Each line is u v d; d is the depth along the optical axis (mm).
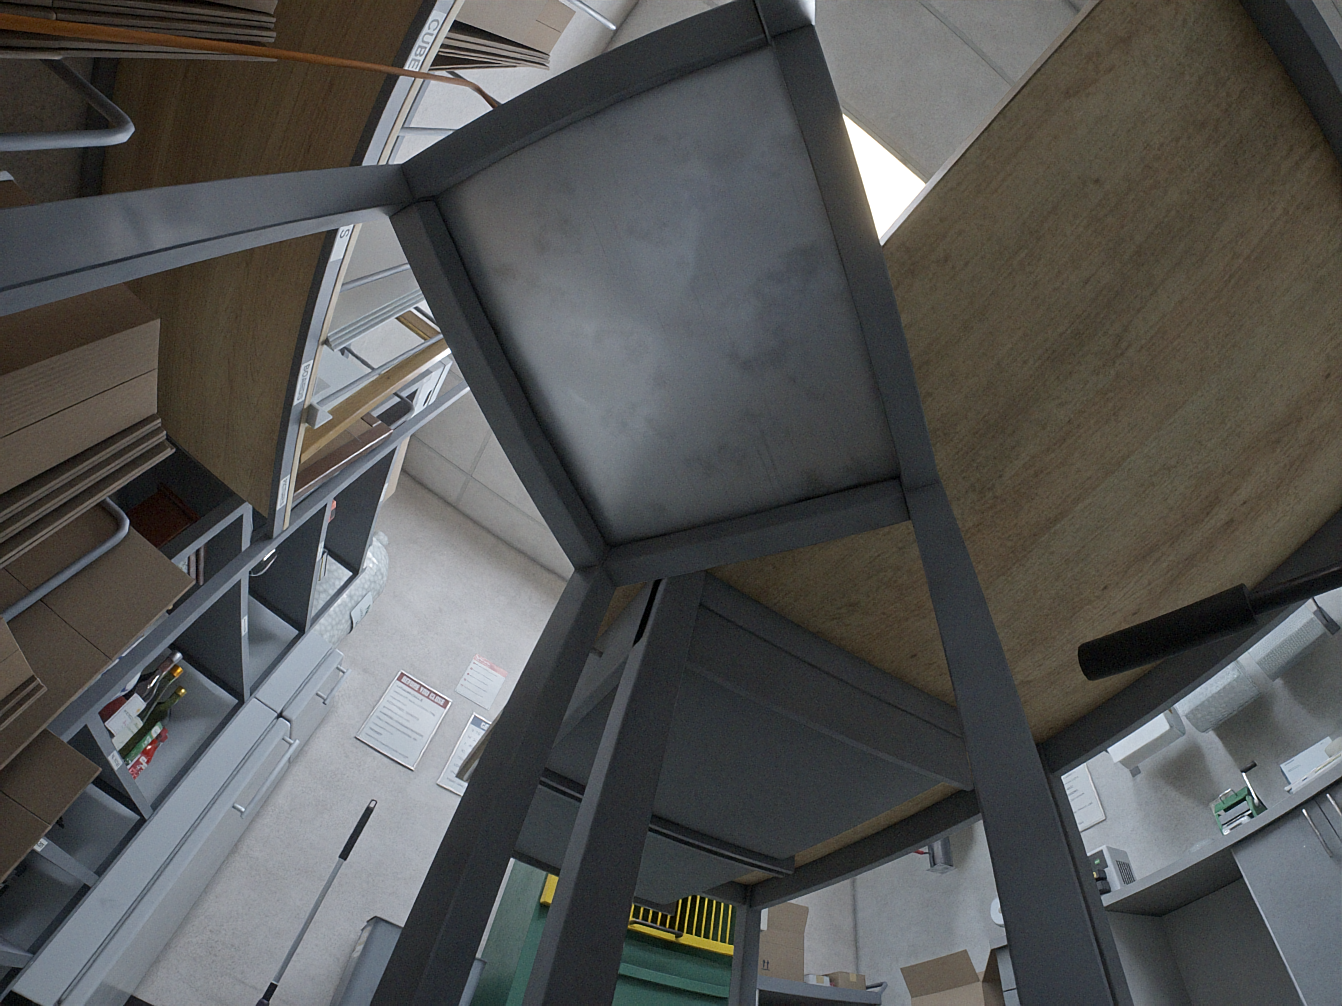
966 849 2648
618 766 419
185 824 982
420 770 2062
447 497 3306
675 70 356
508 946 1413
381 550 2348
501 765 339
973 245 525
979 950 2133
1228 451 622
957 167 491
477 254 444
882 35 2141
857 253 410
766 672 649
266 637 1569
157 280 646
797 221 433
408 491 3154
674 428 519
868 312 431
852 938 2717
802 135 373
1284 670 1734
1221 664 716
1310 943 915
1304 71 392
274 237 272
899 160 2389
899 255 532
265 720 1377
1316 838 1089
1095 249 520
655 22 2120
